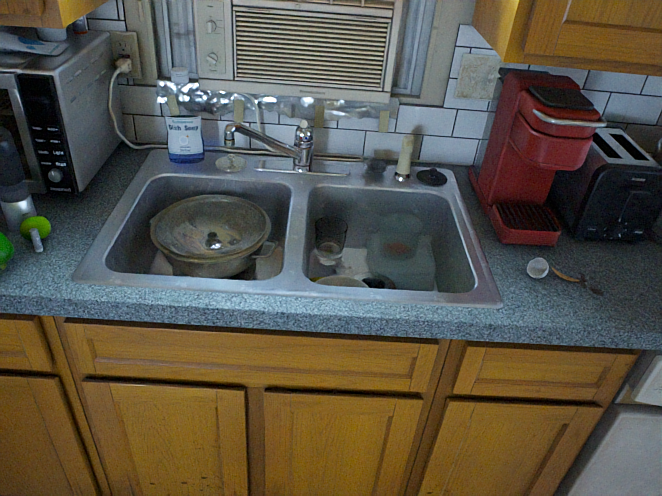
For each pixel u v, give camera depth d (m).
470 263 1.093
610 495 1.307
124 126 1.404
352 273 1.326
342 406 1.106
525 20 0.961
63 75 1.030
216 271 1.137
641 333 0.961
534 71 1.228
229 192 1.323
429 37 1.293
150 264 1.283
